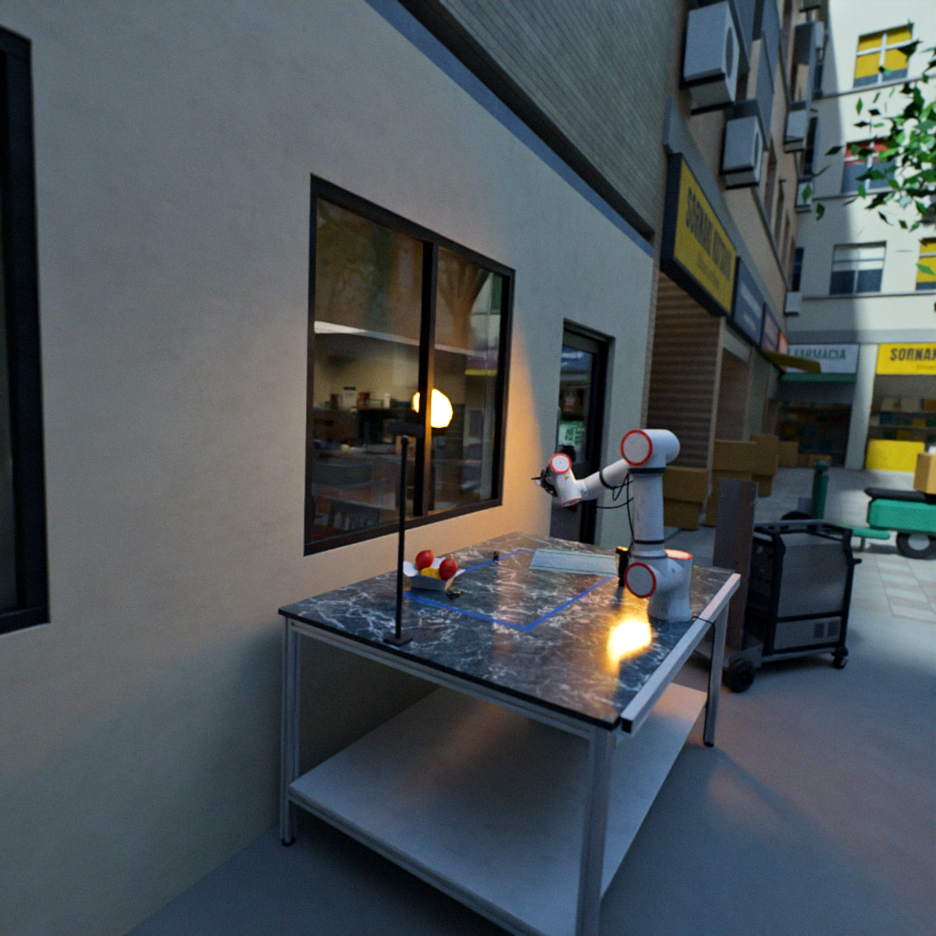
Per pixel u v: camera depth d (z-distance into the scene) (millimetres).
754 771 2559
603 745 1341
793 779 2515
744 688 3276
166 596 1663
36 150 1296
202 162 1624
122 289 1479
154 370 1569
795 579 3463
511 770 2104
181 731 1746
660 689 1542
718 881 1946
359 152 2126
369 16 2101
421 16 2529
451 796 1950
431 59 2419
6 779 1369
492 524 3275
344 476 4353
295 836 2023
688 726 2456
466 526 3036
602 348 4768
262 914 1742
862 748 2779
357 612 1919
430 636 1752
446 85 2521
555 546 2958
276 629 2019
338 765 2085
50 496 1388
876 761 2678
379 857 1979
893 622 4557
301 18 1855
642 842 2106
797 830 2205
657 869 1985
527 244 3294
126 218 1470
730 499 3541
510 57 2941
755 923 1792
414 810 1875
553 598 2153
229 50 1659
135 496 1559
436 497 5978
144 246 1514
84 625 1482
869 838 2181
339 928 1708
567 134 3592
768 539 3594
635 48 4456
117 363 1486
